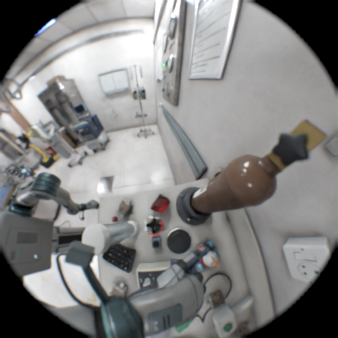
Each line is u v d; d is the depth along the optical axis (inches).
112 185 48.50
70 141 63.61
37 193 3.24
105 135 70.75
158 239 7.89
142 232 9.19
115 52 27.43
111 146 74.28
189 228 9.68
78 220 31.10
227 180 3.62
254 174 2.39
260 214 5.42
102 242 3.15
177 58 11.86
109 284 3.87
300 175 2.05
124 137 84.13
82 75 31.00
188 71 11.80
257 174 2.30
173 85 19.15
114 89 52.76
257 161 2.52
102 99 57.67
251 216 6.55
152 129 94.92
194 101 14.74
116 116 78.94
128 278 4.99
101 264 5.45
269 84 2.46
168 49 13.03
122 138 82.95
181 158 31.99
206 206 6.07
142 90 46.00
